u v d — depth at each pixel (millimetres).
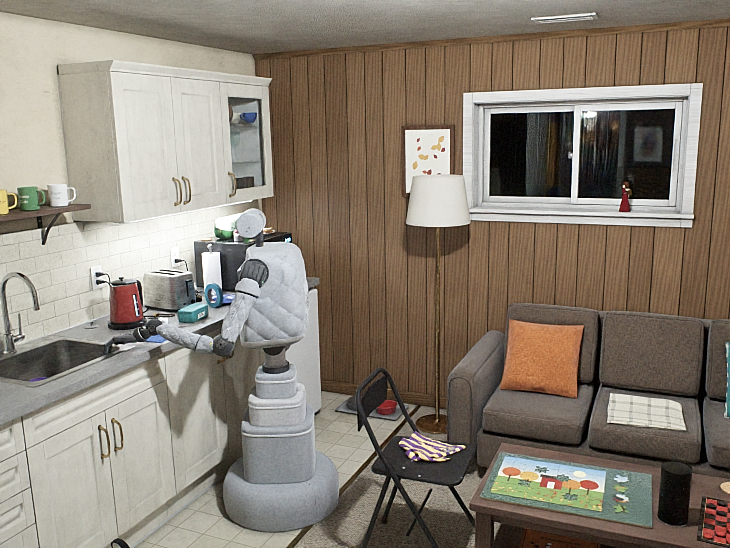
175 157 3440
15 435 2373
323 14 3095
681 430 3141
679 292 3799
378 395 2999
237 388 3625
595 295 3987
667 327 3535
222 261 3948
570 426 3280
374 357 4665
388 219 4423
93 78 3050
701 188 3652
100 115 3075
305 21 3277
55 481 2551
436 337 4156
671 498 2346
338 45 4197
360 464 3784
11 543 2385
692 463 3100
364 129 4368
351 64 4318
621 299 3932
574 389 3560
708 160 3612
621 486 2621
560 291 4065
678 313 3822
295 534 3132
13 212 2820
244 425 3220
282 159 4653
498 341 3999
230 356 3496
